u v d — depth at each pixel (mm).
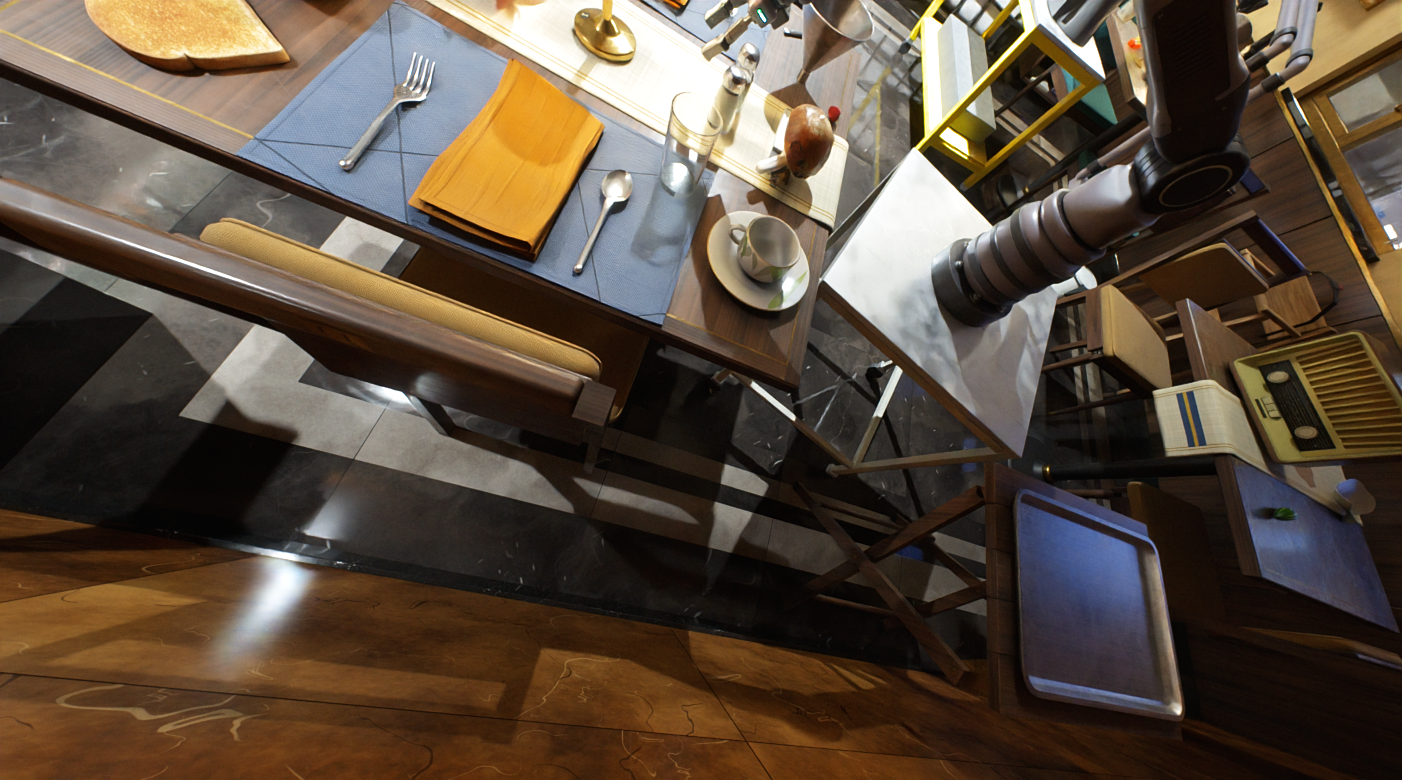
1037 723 979
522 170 440
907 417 1633
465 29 486
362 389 944
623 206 503
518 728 422
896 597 778
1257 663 1613
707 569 1146
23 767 251
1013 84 3062
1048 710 577
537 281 438
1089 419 2180
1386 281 1658
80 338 743
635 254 490
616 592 1037
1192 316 1194
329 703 384
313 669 431
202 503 791
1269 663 1587
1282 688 1541
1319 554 1074
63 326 716
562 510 1040
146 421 792
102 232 221
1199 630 1784
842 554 1335
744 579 1180
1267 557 947
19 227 219
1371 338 974
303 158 377
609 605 981
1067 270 645
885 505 1463
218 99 365
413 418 968
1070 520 712
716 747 487
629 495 1117
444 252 425
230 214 936
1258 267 1794
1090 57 1603
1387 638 1386
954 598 1097
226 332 876
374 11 446
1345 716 1407
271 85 385
